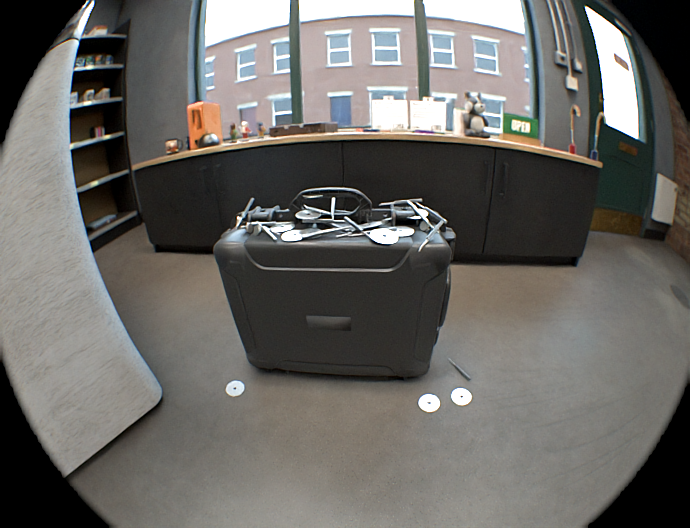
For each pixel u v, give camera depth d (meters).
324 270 0.492
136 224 1.914
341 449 0.463
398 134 0.935
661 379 0.326
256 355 0.616
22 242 0.188
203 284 1.063
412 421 0.517
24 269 0.195
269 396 0.588
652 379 0.359
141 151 1.705
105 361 0.369
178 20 1.191
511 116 1.203
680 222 0.983
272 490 0.367
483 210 1.017
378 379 0.637
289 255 0.486
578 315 0.749
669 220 1.123
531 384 0.548
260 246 0.486
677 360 0.317
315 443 0.476
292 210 0.559
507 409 0.499
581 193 0.893
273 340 0.585
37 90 0.117
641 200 1.257
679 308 0.538
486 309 0.858
